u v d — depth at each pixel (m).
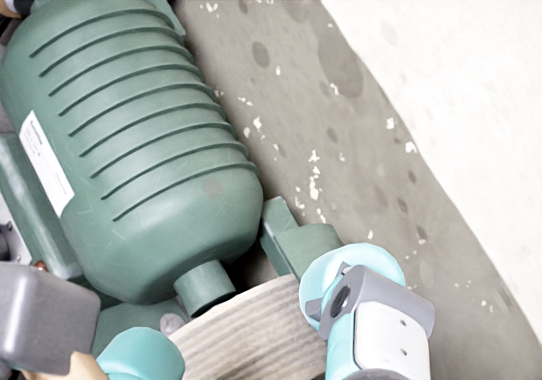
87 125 0.556
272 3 0.719
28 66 0.575
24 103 0.579
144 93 0.561
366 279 0.242
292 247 0.523
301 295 0.284
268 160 0.768
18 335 0.158
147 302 0.594
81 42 0.570
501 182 0.600
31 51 0.570
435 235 0.654
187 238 0.546
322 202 0.732
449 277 0.653
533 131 0.572
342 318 0.240
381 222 0.690
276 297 0.530
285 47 0.721
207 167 0.551
